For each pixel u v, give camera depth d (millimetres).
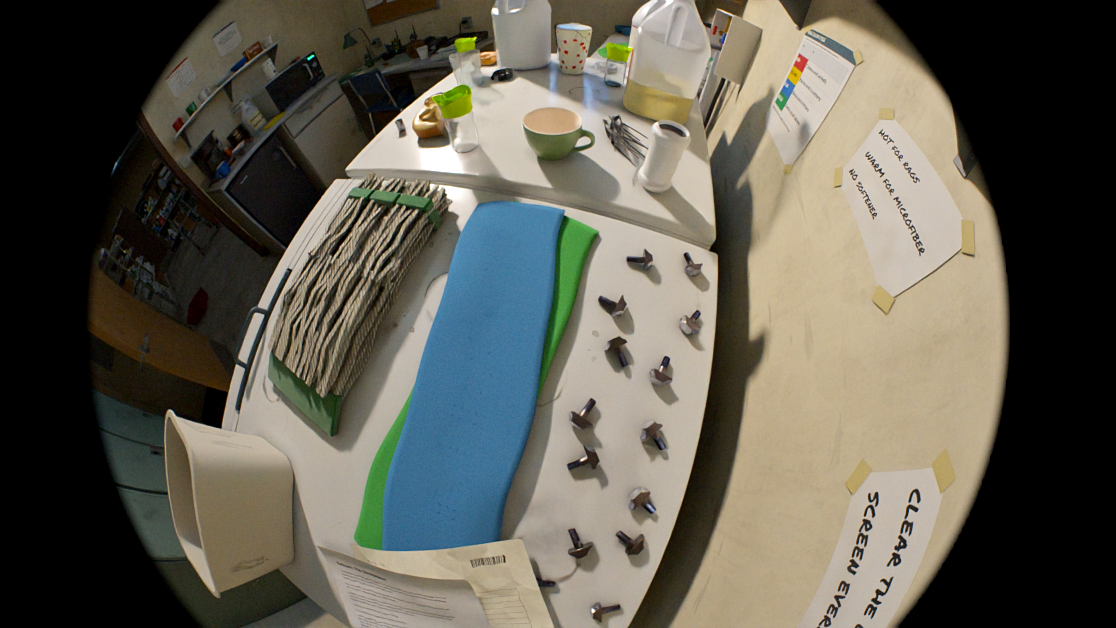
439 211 335
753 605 142
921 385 73
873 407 128
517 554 208
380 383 279
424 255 335
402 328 301
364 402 271
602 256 331
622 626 182
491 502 225
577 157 398
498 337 281
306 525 209
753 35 317
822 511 140
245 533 118
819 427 195
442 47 1251
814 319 248
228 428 240
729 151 586
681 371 283
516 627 176
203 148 480
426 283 320
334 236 303
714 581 228
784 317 314
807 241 276
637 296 313
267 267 1533
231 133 706
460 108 318
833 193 213
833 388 191
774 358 318
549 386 280
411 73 1234
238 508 123
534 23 410
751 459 294
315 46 947
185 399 814
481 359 274
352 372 272
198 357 762
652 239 341
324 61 1151
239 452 159
